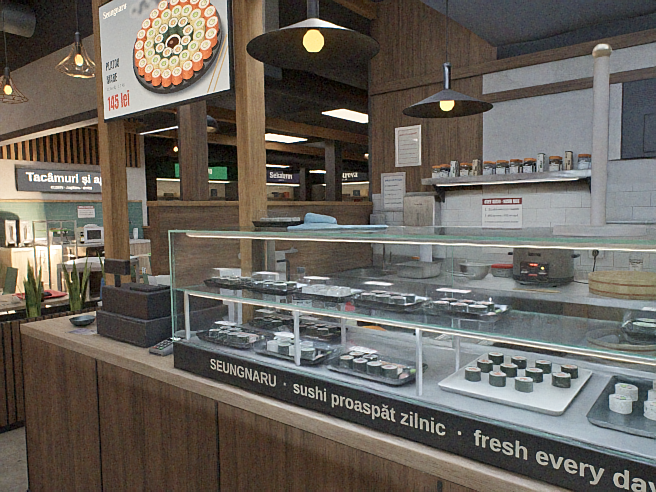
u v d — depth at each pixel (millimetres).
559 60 3452
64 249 8159
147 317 1826
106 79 2383
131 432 1713
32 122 5990
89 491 1937
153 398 1614
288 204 3612
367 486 1100
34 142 8286
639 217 3232
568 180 3478
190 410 1493
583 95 3386
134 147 9712
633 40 3166
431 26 4034
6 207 8018
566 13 2948
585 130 3392
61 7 5354
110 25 2329
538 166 3422
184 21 1990
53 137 8519
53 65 5558
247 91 1829
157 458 1622
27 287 3436
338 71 6639
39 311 3549
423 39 4084
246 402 1333
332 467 1160
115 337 1938
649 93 3127
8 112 6409
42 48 5696
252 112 1850
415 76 4150
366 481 1101
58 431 2077
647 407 939
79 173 8858
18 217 8158
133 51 2227
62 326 2197
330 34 1533
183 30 1998
